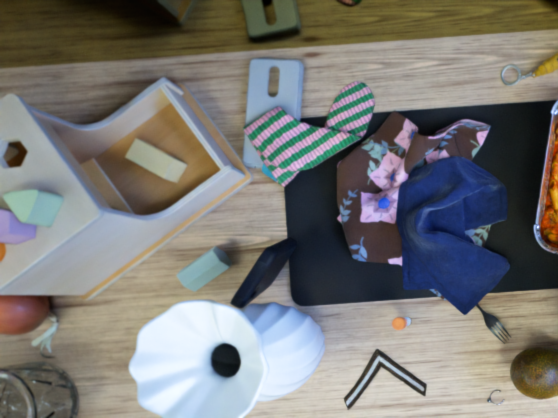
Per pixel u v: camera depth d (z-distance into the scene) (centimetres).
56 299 70.3
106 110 70.8
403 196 67.5
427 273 69.2
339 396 70.0
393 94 70.8
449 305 70.2
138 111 67.4
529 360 63.4
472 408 69.9
